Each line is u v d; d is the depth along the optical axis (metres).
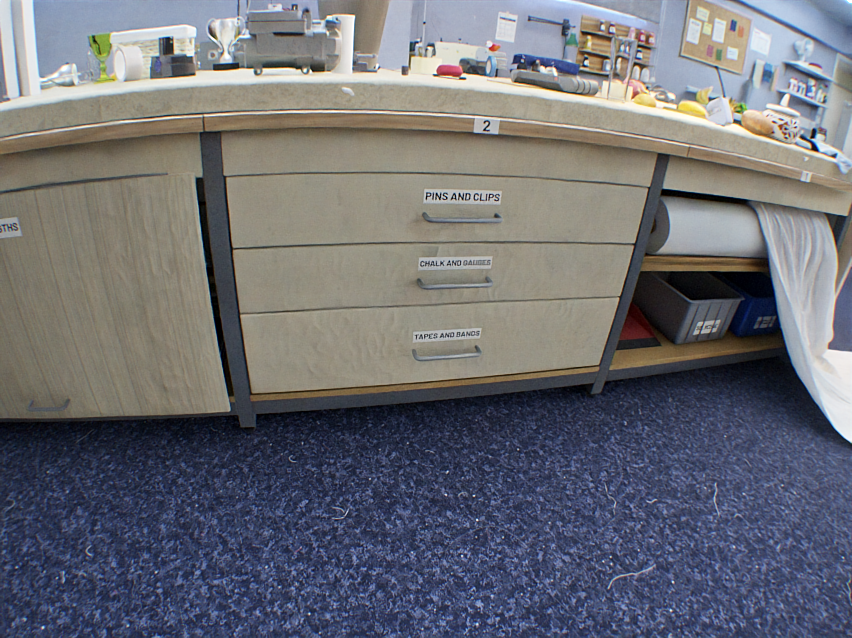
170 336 0.955
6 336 0.854
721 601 0.790
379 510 0.996
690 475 1.111
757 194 1.123
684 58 3.593
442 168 0.921
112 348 0.935
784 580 0.813
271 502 0.985
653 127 0.930
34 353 0.892
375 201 0.927
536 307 1.148
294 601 0.789
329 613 0.777
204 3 2.704
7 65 0.840
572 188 1.002
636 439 1.230
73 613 0.676
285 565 0.854
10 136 0.649
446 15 3.110
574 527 0.976
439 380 1.210
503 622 0.780
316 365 1.096
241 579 0.814
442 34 3.181
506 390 1.272
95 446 1.047
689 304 1.357
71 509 0.875
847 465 1.116
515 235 1.033
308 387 1.124
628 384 1.452
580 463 1.148
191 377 1.019
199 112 0.737
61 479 0.939
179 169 0.805
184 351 0.982
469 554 0.911
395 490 1.048
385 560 0.888
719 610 0.773
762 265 1.322
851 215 1.263
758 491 1.052
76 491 0.919
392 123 0.804
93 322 0.894
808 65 3.718
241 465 1.067
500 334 1.167
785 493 1.039
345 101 0.787
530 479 1.097
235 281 0.970
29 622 0.632
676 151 0.945
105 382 0.973
